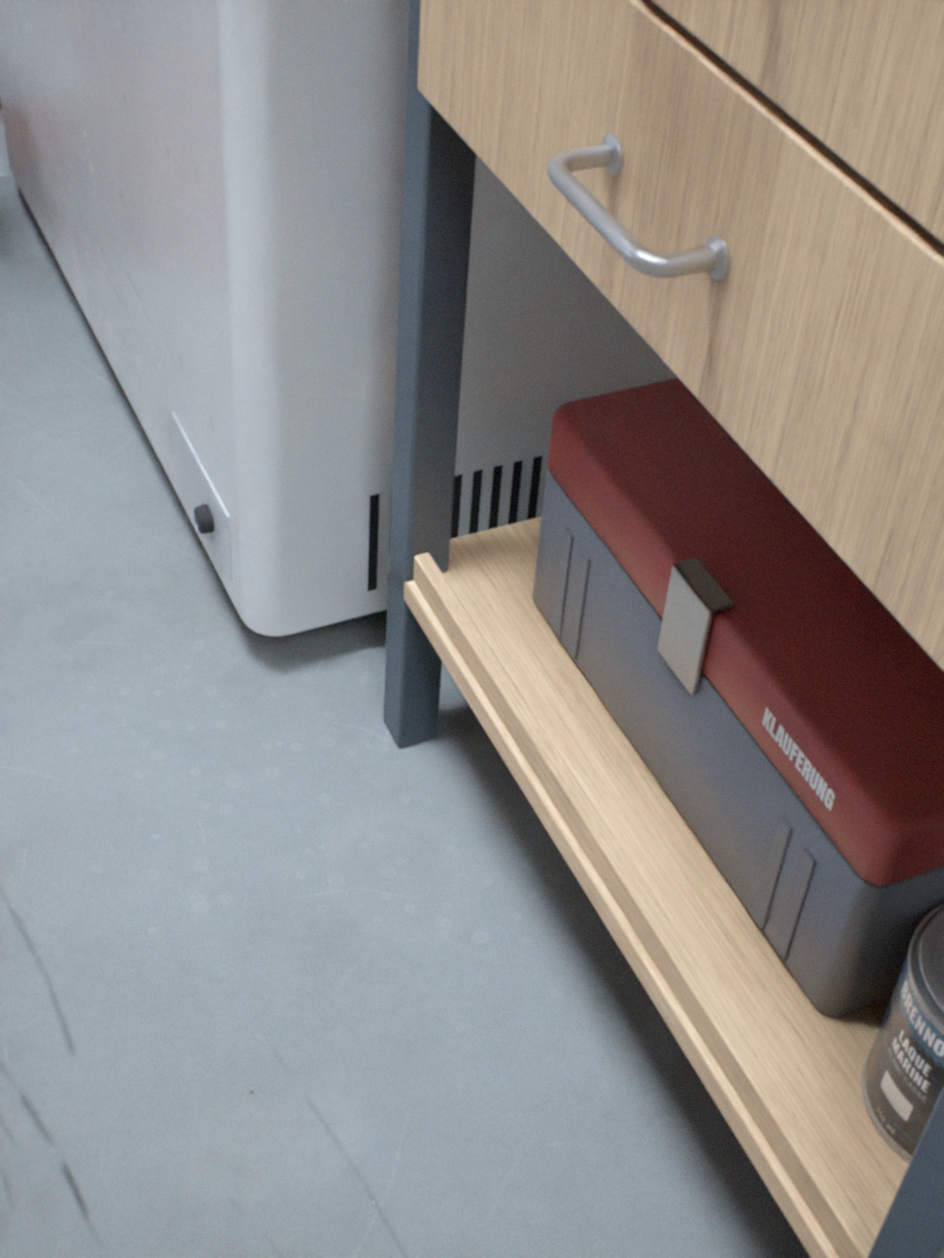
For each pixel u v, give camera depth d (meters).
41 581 1.502
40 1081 1.142
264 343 1.213
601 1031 1.199
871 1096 0.951
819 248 0.665
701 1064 0.982
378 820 1.327
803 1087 0.967
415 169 1.048
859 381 0.662
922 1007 0.876
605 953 1.248
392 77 1.116
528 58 0.852
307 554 1.359
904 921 0.952
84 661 1.433
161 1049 1.166
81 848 1.288
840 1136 0.945
